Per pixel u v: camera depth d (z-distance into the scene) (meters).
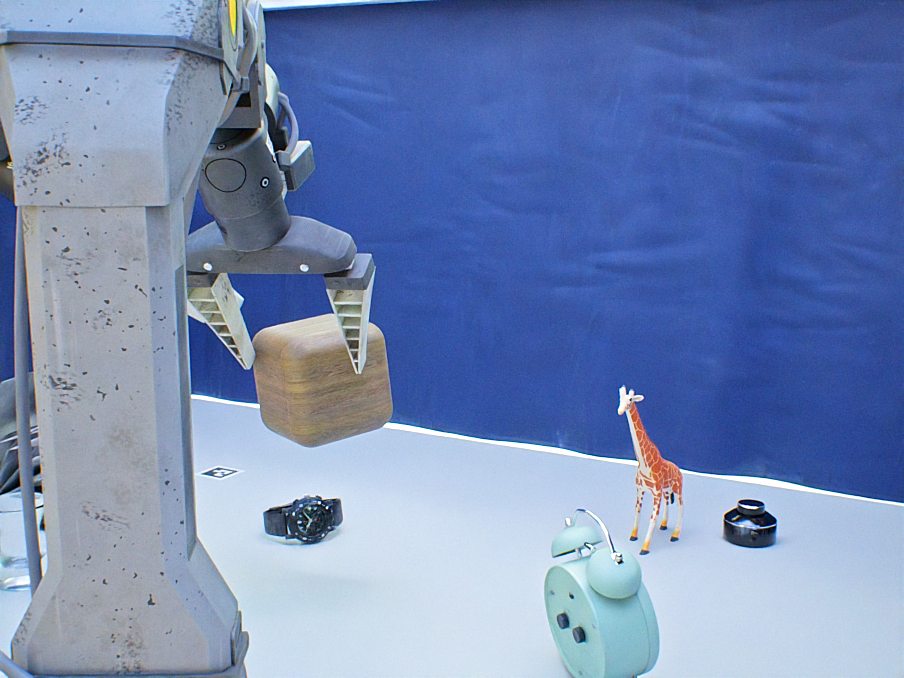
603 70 1.282
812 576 0.989
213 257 0.795
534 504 1.180
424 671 0.811
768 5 1.179
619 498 1.201
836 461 1.216
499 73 1.345
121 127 0.378
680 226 1.266
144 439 0.397
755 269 1.230
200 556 0.434
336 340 0.870
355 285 0.793
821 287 1.202
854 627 0.887
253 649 0.845
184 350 0.416
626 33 1.260
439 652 0.841
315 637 0.866
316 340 0.864
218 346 1.632
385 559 1.026
